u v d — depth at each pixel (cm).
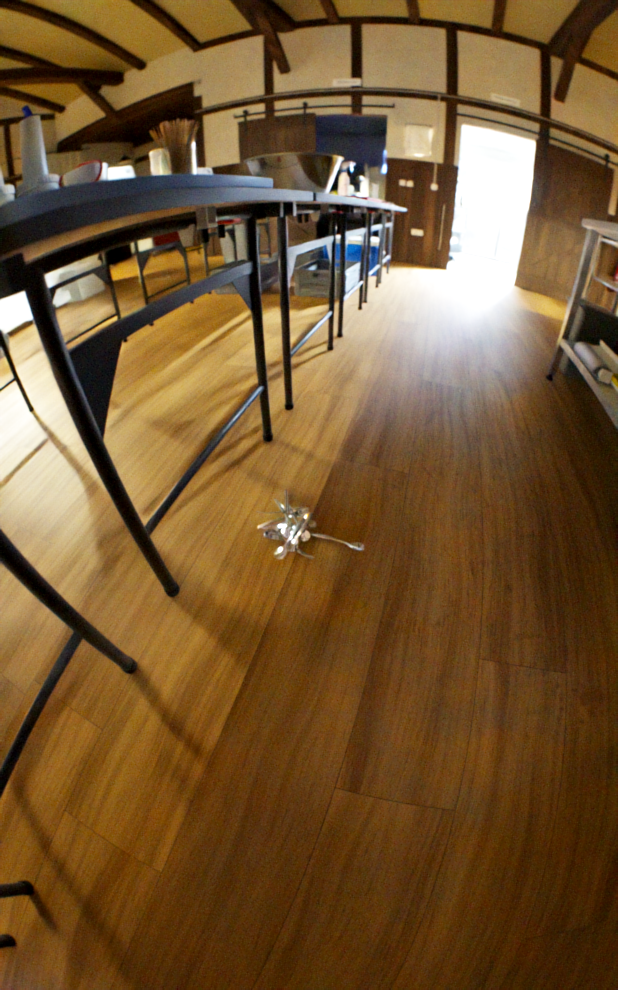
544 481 101.9
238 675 64.9
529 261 317.1
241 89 237.2
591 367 108.8
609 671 58.7
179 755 53.4
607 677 57.8
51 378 166.4
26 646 65.1
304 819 46.3
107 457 48.0
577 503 95.1
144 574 80.5
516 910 28.0
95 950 20.8
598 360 107.0
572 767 46.3
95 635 51.5
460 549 84.8
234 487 100.4
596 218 234.5
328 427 119.7
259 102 252.0
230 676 64.7
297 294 240.3
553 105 149.8
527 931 23.5
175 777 50.4
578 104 130.6
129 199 24.0
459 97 191.8
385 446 112.6
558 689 58.4
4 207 13.6
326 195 72.0
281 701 61.5
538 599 73.8
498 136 322.7
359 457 108.8
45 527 90.4
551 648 65.0
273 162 67.8
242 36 164.2
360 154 519.1
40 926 20.6
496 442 115.4
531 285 338.1
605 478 103.6
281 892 36.5
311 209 93.1
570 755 48.1
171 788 48.9
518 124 192.5
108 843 39.3
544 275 321.1
